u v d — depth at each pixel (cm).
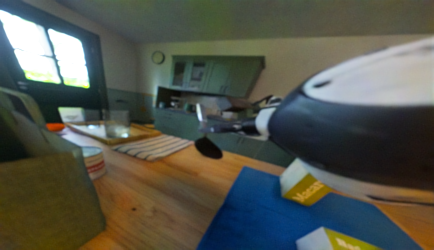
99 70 221.9
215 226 22.2
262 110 19.5
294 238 22.2
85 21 181.6
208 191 30.9
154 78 262.6
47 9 153.0
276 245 20.6
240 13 128.0
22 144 26.4
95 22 189.6
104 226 19.0
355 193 9.3
